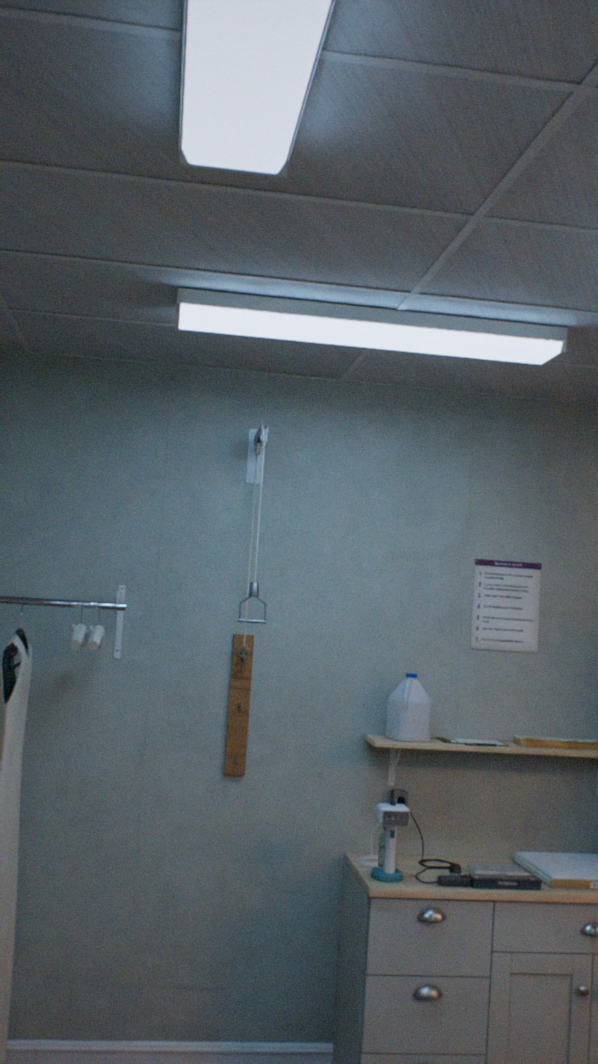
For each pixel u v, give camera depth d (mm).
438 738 4097
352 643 4131
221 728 4043
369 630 4143
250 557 4050
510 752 3965
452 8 1568
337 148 2072
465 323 3169
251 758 4051
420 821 4125
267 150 1919
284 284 2977
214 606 4067
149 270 2929
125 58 1777
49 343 3880
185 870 3992
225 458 4108
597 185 2167
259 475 4117
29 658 3684
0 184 2371
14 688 3493
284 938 4027
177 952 3970
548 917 3676
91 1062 3889
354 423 4186
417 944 3608
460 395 4252
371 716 4124
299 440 4152
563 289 2859
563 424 4303
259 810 4043
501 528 4241
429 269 2754
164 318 3426
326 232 2541
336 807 4084
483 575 4215
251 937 4010
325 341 3275
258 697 4069
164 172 2244
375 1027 3572
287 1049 3988
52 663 3972
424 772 4139
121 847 3966
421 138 2004
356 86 1821
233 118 1800
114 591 4020
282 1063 3982
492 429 4261
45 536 3997
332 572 4138
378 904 3598
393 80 1792
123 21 1662
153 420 4079
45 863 3925
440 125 1946
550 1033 3660
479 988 3628
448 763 4154
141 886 3967
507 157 2063
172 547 4059
